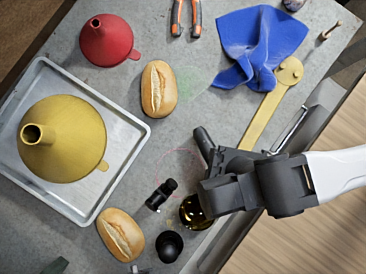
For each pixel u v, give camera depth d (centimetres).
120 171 94.6
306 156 54.1
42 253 95.0
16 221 95.2
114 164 95.7
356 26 98.0
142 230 95.5
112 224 89.7
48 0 81.4
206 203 60.8
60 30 97.0
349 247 92.5
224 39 97.2
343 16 98.1
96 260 95.1
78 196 95.3
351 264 92.4
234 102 96.9
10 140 95.6
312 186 55.8
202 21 97.6
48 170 90.5
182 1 95.8
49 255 95.0
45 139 78.1
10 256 94.9
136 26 97.3
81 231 95.3
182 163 96.2
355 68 178.7
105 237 90.4
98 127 93.3
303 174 55.3
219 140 96.5
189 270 159.6
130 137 96.0
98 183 95.5
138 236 90.8
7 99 92.7
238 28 97.5
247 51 93.5
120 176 92.4
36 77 95.9
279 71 95.7
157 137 96.4
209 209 60.0
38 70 95.4
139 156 96.1
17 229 95.1
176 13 95.3
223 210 58.2
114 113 96.1
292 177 54.0
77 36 97.0
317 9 98.0
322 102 162.8
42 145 80.3
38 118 87.9
